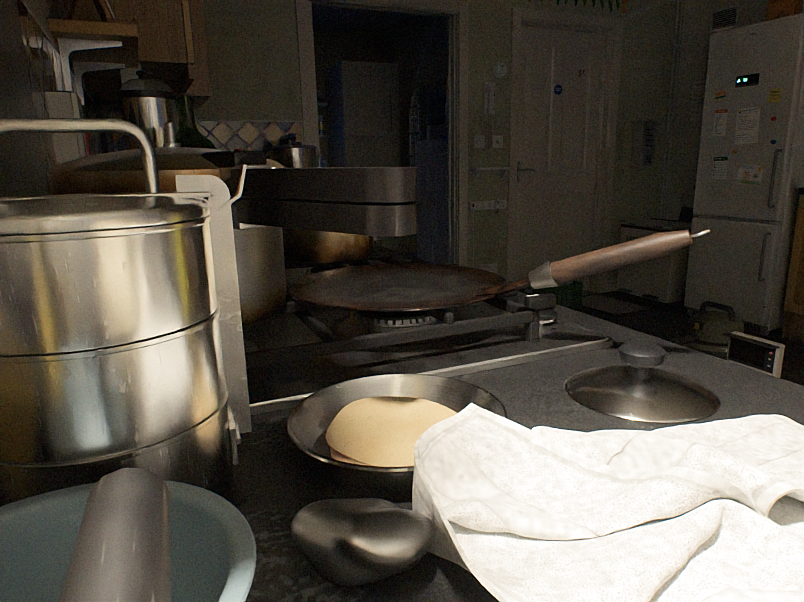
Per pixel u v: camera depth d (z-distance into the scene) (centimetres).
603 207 464.9
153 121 135.5
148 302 26.6
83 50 129.1
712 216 384.6
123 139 312.3
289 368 52.9
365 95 540.1
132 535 13.4
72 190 44.4
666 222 446.6
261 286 51.0
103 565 12.4
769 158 339.2
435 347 58.1
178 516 24.3
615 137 452.9
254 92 335.9
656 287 435.2
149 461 27.9
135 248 25.8
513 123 411.5
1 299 24.3
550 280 54.3
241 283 49.1
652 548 26.0
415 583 26.6
